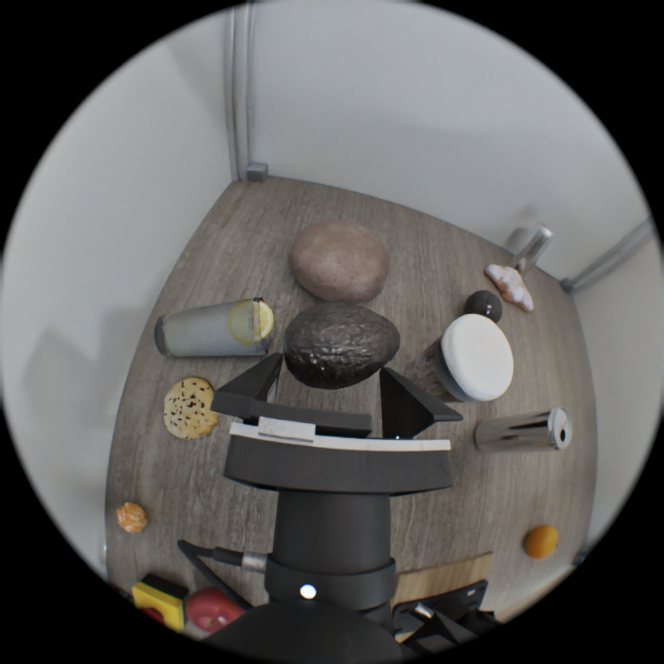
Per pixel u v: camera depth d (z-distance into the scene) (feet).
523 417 0.803
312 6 0.434
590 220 1.145
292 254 1.083
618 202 0.827
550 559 0.728
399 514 0.867
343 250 1.027
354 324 0.550
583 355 1.566
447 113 0.957
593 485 1.016
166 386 0.914
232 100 0.934
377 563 0.214
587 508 0.917
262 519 0.774
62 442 0.430
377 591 0.178
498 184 1.294
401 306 1.307
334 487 0.260
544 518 0.889
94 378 0.647
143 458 0.758
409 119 1.066
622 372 1.119
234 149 1.275
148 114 0.498
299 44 0.674
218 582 0.194
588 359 1.570
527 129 0.828
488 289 1.532
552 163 0.942
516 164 1.092
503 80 0.613
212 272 1.184
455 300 1.411
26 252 0.256
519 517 0.893
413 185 1.526
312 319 0.551
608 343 1.346
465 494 0.938
